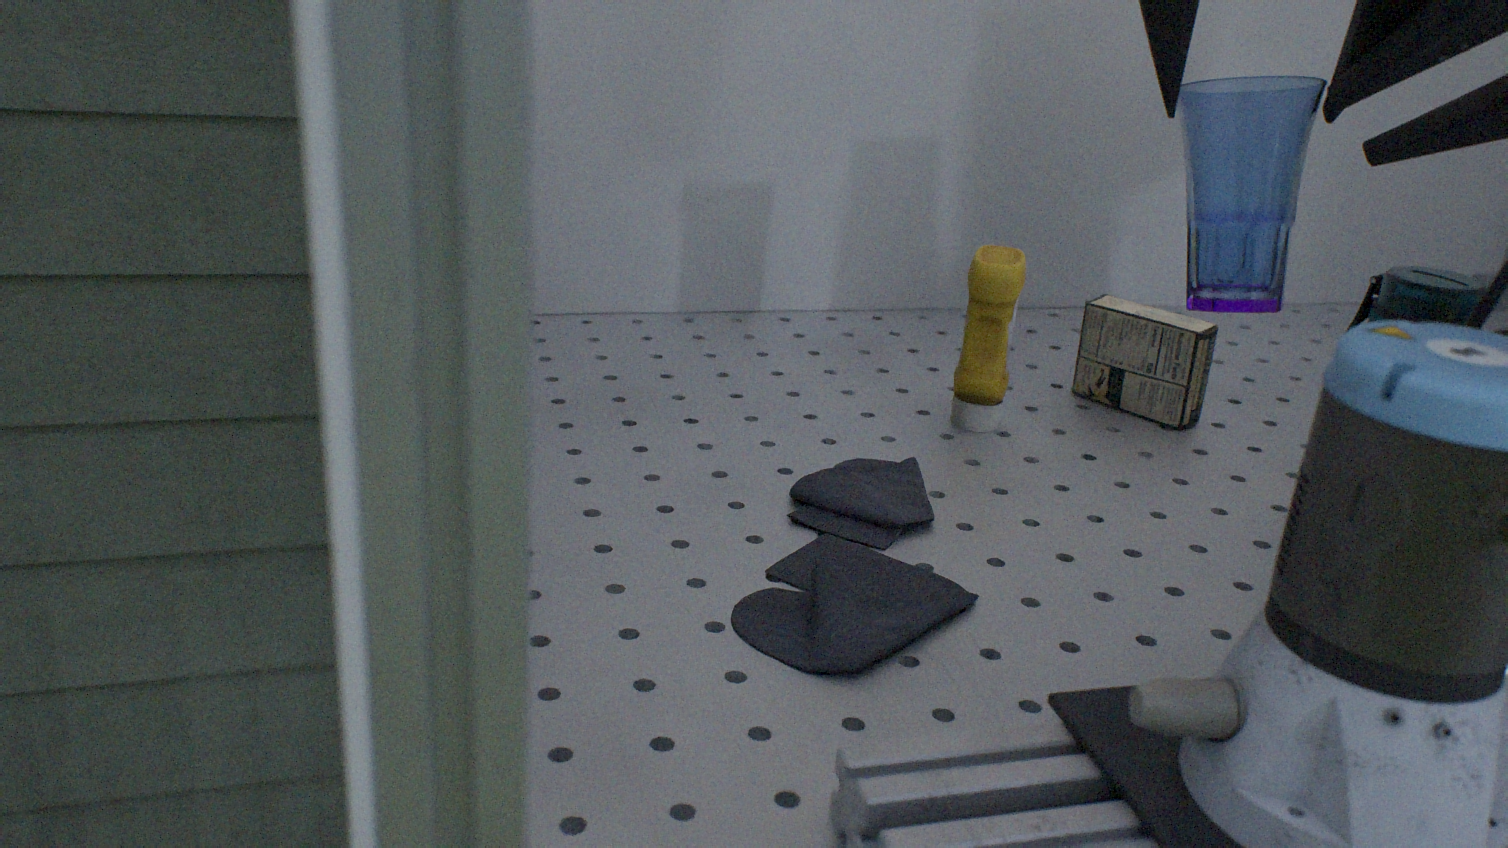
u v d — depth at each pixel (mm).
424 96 269
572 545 807
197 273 1216
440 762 336
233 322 1248
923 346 1227
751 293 1284
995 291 969
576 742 622
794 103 1217
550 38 1137
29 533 1274
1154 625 765
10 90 1117
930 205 1295
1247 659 530
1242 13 1300
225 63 1154
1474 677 478
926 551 833
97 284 1204
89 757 1388
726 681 679
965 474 952
